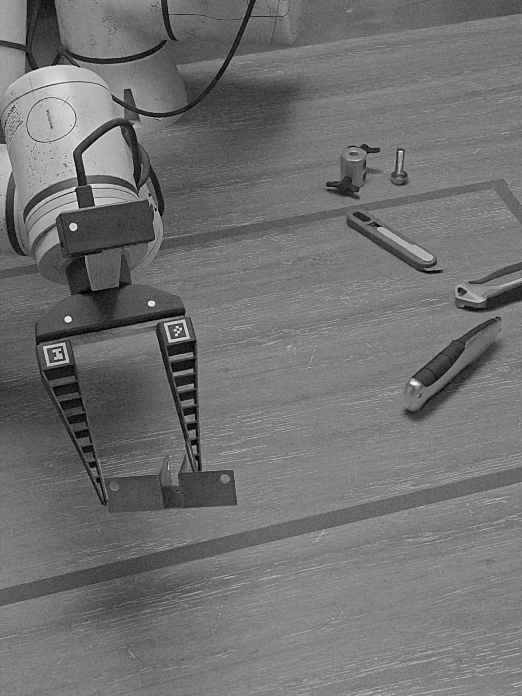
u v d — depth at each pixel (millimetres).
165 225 1483
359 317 1320
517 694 931
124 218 821
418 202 1503
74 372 899
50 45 3851
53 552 1065
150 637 987
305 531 1073
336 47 1871
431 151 1603
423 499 1099
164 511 1099
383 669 954
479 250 1414
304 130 1662
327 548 1057
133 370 1262
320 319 1320
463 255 1407
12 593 1029
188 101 1744
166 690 946
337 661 962
